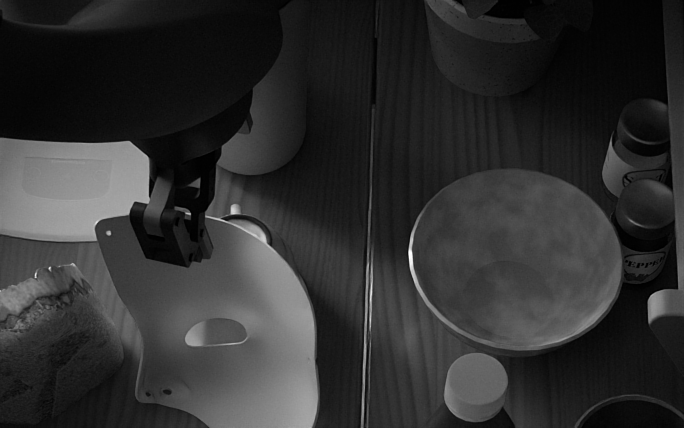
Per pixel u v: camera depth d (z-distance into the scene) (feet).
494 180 4.101
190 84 2.687
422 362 4.080
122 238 3.801
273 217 4.226
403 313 4.133
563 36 4.319
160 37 2.602
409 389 4.047
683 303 3.577
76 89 2.605
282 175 4.279
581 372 4.097
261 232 3.919
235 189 4.254
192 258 3.508
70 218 4.182
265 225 3.919
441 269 4.109
